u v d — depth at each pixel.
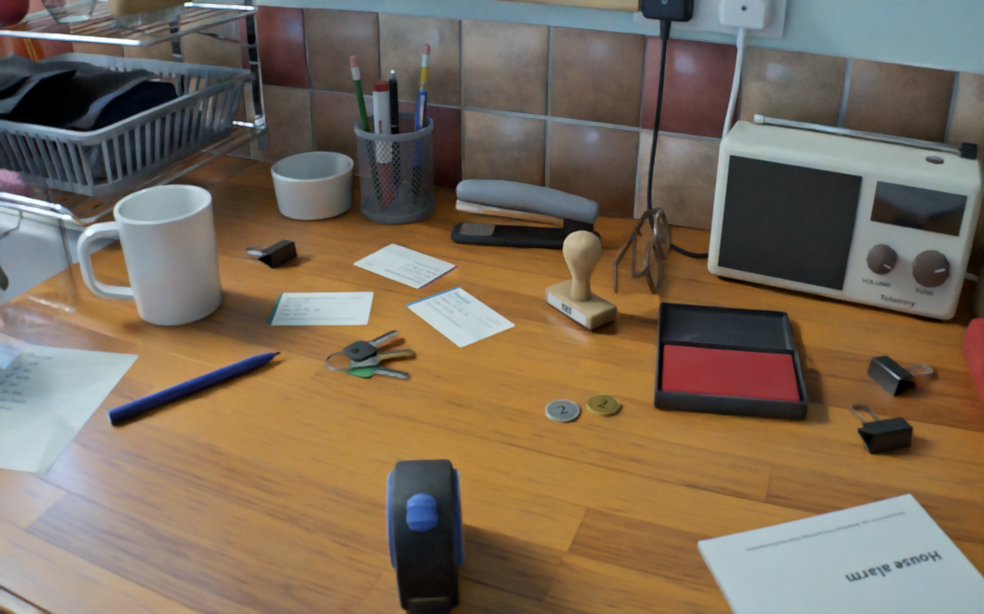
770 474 0.547
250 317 0.714
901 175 0.691
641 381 0.644
